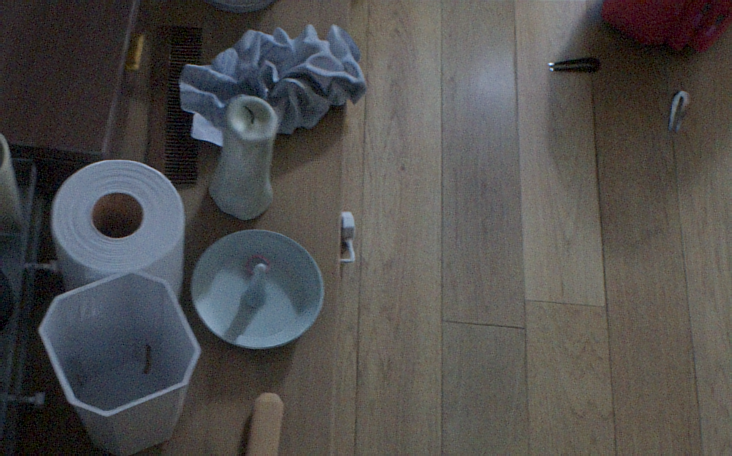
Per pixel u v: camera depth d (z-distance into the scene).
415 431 1.662
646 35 1.912
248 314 0.844
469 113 1.887
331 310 0.852
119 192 0.759
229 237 0.851
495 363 1.708
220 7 0.959
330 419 0.817
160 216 0.753
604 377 1.703
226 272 0.857
